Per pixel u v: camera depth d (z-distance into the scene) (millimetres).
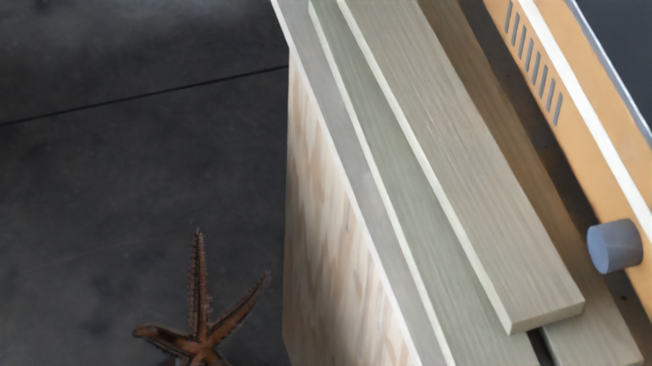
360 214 1247
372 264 1327
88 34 2382
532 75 1302
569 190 1269
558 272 1165
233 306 1857
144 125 2255
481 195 1215
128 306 2031
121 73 2327
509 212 1204
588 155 1215
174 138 2240
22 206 2142
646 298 1155
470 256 1187
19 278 2056
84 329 2003
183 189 2174
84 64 2337
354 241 1380
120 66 2337
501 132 1287
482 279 1172
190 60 2351
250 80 2326
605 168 1186
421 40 1334
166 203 2155
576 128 1229
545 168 1285
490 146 1252
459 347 1137
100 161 2204
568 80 1224
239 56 2360
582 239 1234
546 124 1320
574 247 1205
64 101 2283
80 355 1975
